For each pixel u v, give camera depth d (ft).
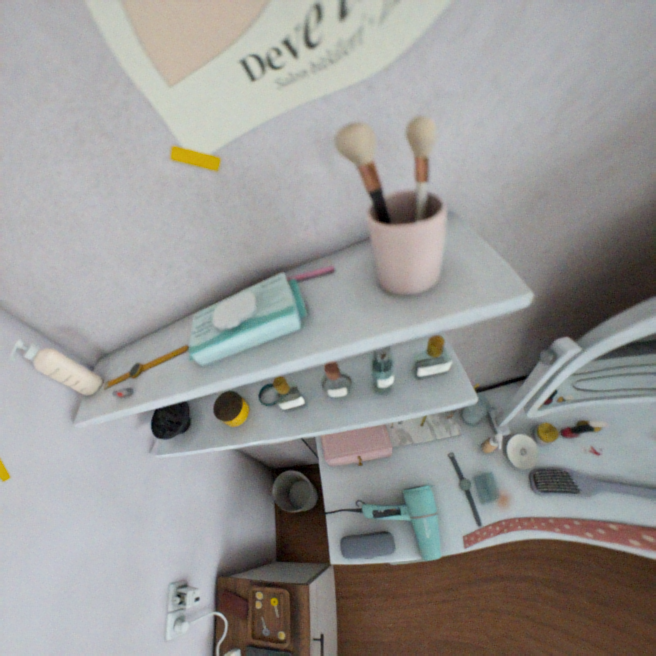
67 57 0.512
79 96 0.595
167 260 1.243
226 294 1.431
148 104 0.659
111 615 1.577
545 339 1.488
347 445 2.418
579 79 0.540
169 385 1.300
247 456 4.442
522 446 1.726
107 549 1.765
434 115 0.585
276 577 2.851
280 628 2.131
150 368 1.485
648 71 0.554
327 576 3.216
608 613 2.086
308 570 3.246
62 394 1.806
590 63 0.528
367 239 1.093
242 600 2.452
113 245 1.163
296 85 0.593
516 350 1.669
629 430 1.371
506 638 2.236
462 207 0.860
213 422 2.165
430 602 2.913
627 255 0.913
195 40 0.491
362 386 1.636
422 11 0.452
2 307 1.489
